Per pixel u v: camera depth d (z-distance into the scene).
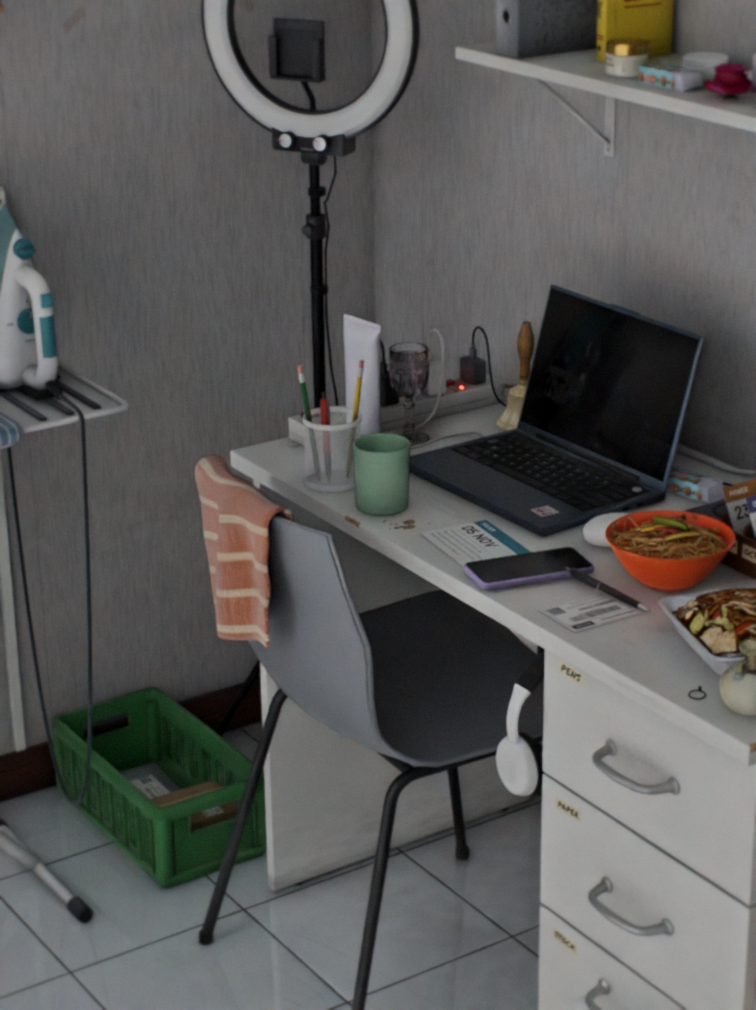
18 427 3.003
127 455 3.609
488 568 2.673
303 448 3.117
